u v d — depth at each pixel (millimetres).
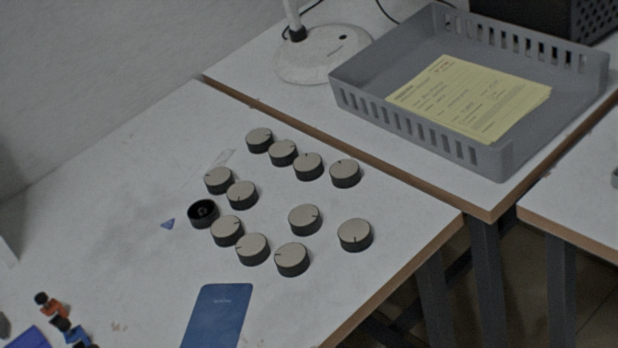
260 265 964
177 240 1042
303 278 929
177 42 1334
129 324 940
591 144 989
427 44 1271
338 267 929
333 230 982
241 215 1050
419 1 1401
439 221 948
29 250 1105
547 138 1001
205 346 881
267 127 1202
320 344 846
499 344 1184
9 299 1032
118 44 1256
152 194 1138
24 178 1228
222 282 957
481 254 1055
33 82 1179
